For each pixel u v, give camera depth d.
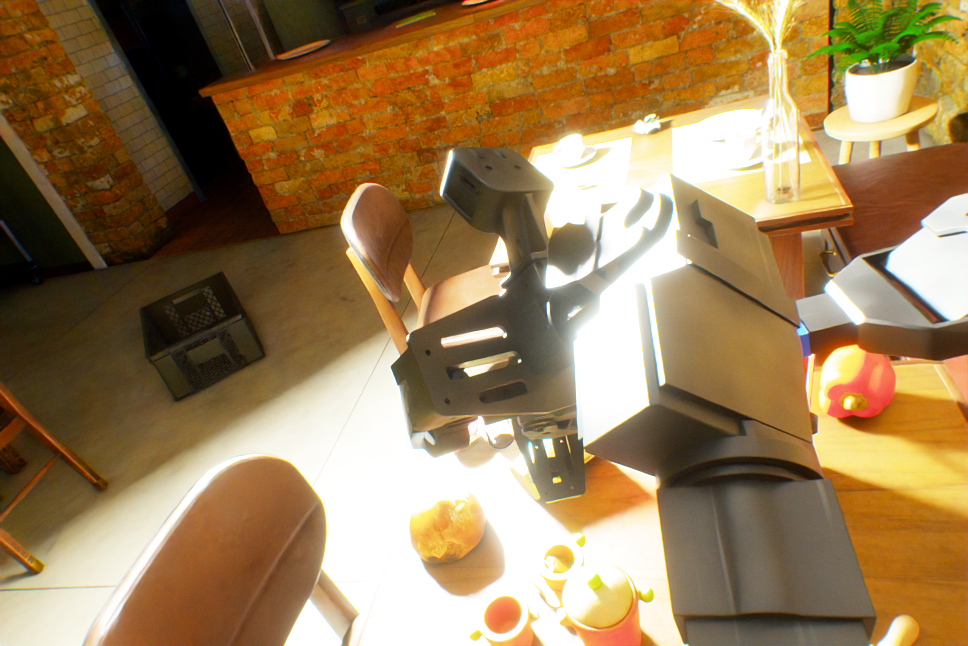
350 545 1.922
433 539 0.810
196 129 8.567
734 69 3.243
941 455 0.765
